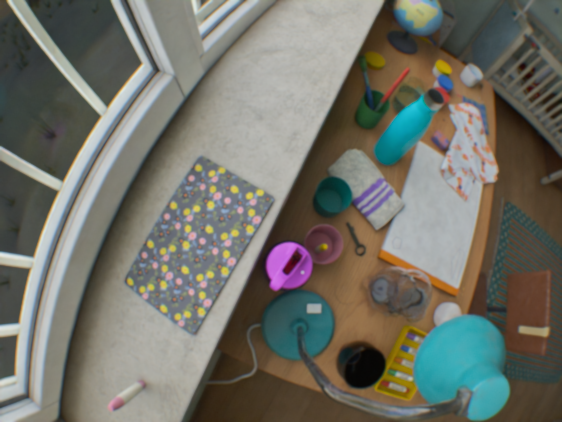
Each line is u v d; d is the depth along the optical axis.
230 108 0.373
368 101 0.584
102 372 0.265
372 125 0.610
